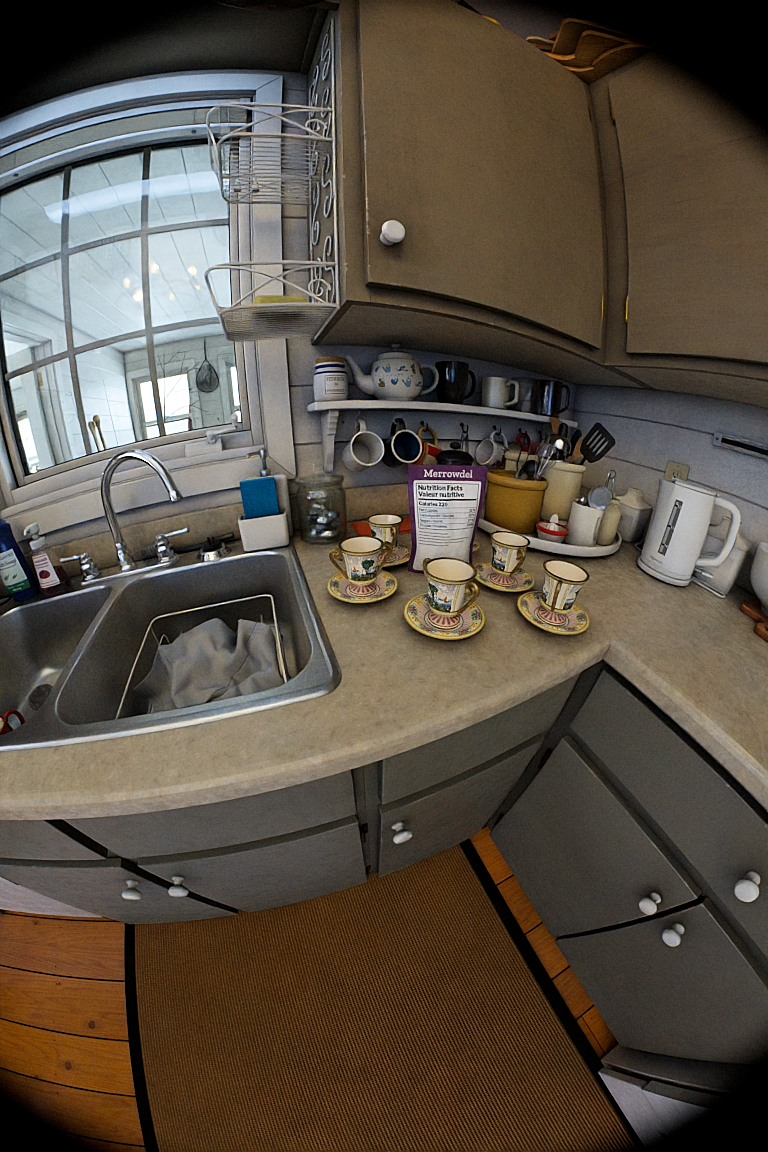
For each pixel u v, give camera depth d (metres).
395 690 0.327
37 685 0.524
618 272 0.370
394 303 0.362
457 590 0.368
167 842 0.290
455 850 0.832
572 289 0.388
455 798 0.493
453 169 0.234
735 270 0.164
